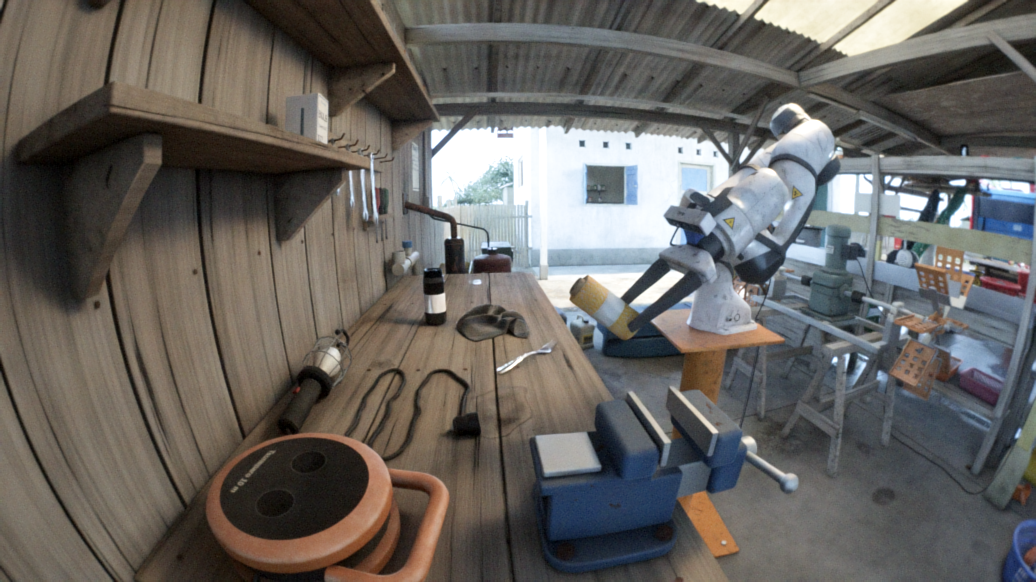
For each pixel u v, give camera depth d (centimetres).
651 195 684.3
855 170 180.6
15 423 9.5
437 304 104.0
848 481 115.5
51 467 12.2
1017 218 267.9
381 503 30.2
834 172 66.8
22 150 10.6
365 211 103.4
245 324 52.4
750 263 58.8
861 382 153.8
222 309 46.2
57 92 13.7
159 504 25.5
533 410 61.3
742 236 50.6
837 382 129.0
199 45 34.2
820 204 763.0
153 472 26.3
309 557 22.4
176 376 34.4
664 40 196.8
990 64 101.9
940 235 118.8
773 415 184.0
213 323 44.2
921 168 126.8
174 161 30.7
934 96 156.5
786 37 182.6
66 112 11.2
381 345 90.1
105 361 22.7
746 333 95.1
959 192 283.9
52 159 14.0
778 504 117.0
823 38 173.8
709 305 98.5
